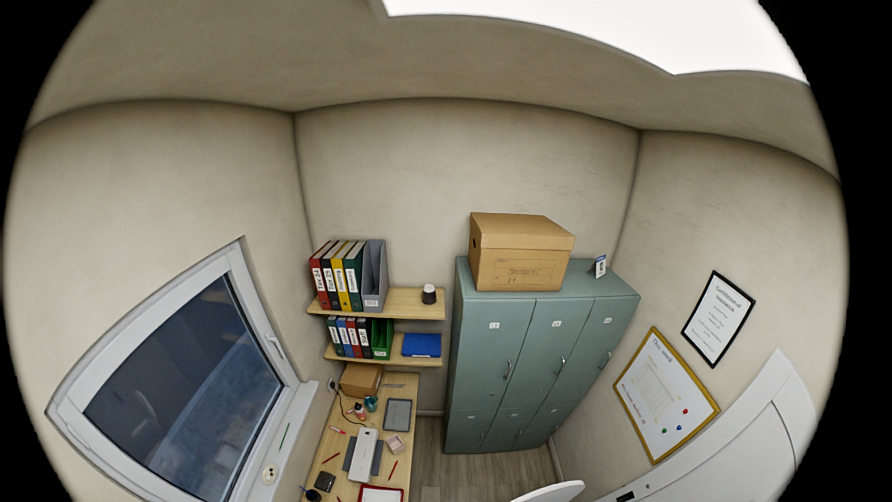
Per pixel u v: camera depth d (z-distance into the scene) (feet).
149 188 1.123
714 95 0.699
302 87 1.985
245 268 2.634
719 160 1.435
